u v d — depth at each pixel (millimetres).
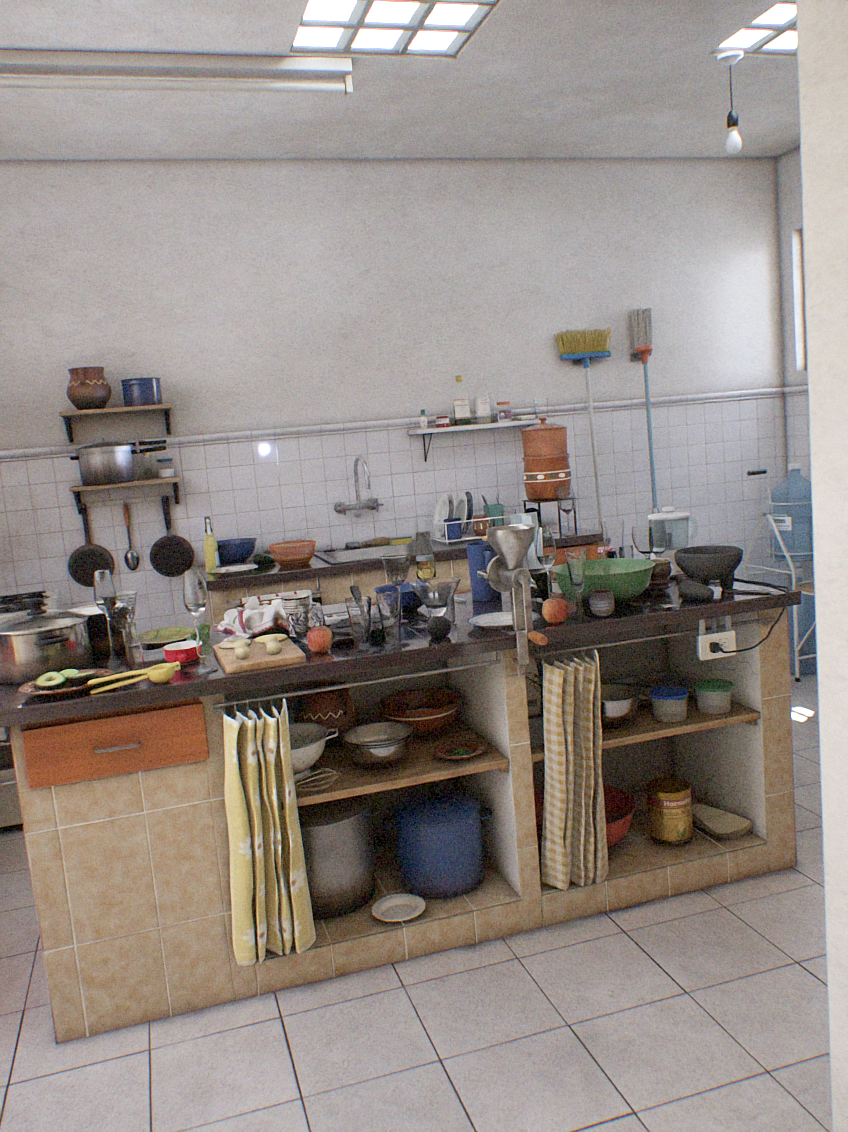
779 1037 2137
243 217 4383
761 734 2848
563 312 4874
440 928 2601
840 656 1615
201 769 2372
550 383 4893
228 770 2321
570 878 2713
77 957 2334
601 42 3354
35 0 2702
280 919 2471
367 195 4533
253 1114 2035
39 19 2819
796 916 2633
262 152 4271
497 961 2539
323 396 4570
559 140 4477
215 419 4438
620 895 2752
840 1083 1752
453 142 4366
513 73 3576
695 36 3372
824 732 1678
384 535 4717
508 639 2506
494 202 4712
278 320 4474
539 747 2690
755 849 2870
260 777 2394
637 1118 1928
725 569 2804
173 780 2355
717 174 5041
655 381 5060
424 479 4746
